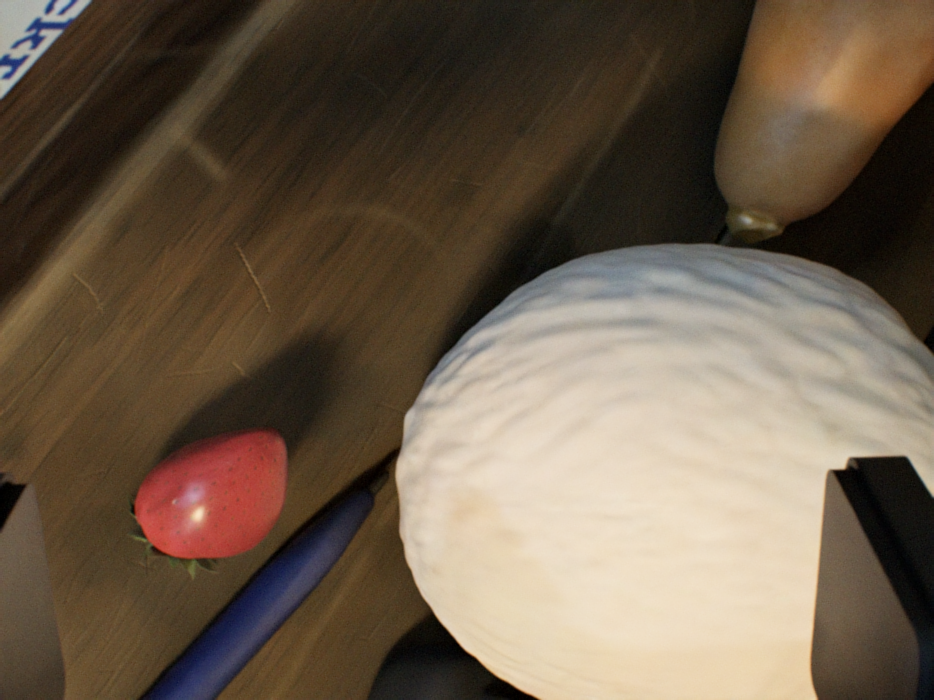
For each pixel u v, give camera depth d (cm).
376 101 31.1
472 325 34.4
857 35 36.2
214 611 30.5
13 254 27.2
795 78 37.0
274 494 27.5
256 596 30.3
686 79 38.4
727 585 26.6
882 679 14.5
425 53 31.8
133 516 28.6
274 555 31.4
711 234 40.4
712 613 26.7
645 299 28.3
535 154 34.9
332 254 31.0
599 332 27.9
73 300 26.9
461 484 28.1
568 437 27.0
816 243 44.3
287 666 32.2
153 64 29.3
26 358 26.4
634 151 37.4
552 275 30.4
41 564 16.8
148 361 28.3
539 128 34.8
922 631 13.4
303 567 30.7
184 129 27.9
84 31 40.1
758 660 27.3
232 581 30.7
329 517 31.5
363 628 33.7
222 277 29.1
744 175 38.1
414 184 32.3
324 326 31.2
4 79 48.2
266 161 29.4
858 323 28.5
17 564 15.9
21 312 26.2
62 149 28.7
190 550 27.3
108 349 27.6
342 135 30.6
